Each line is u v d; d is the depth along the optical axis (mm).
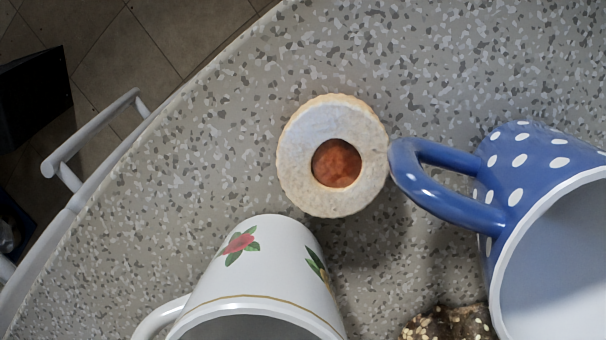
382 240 206
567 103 169
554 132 144
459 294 238
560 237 191
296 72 145
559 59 154
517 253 193
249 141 160
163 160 156
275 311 124
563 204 192
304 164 156
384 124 167
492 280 131
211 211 178
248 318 205
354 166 163
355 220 196
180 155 156
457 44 147
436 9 136
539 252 193
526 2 136
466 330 238
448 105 165
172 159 156
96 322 203
